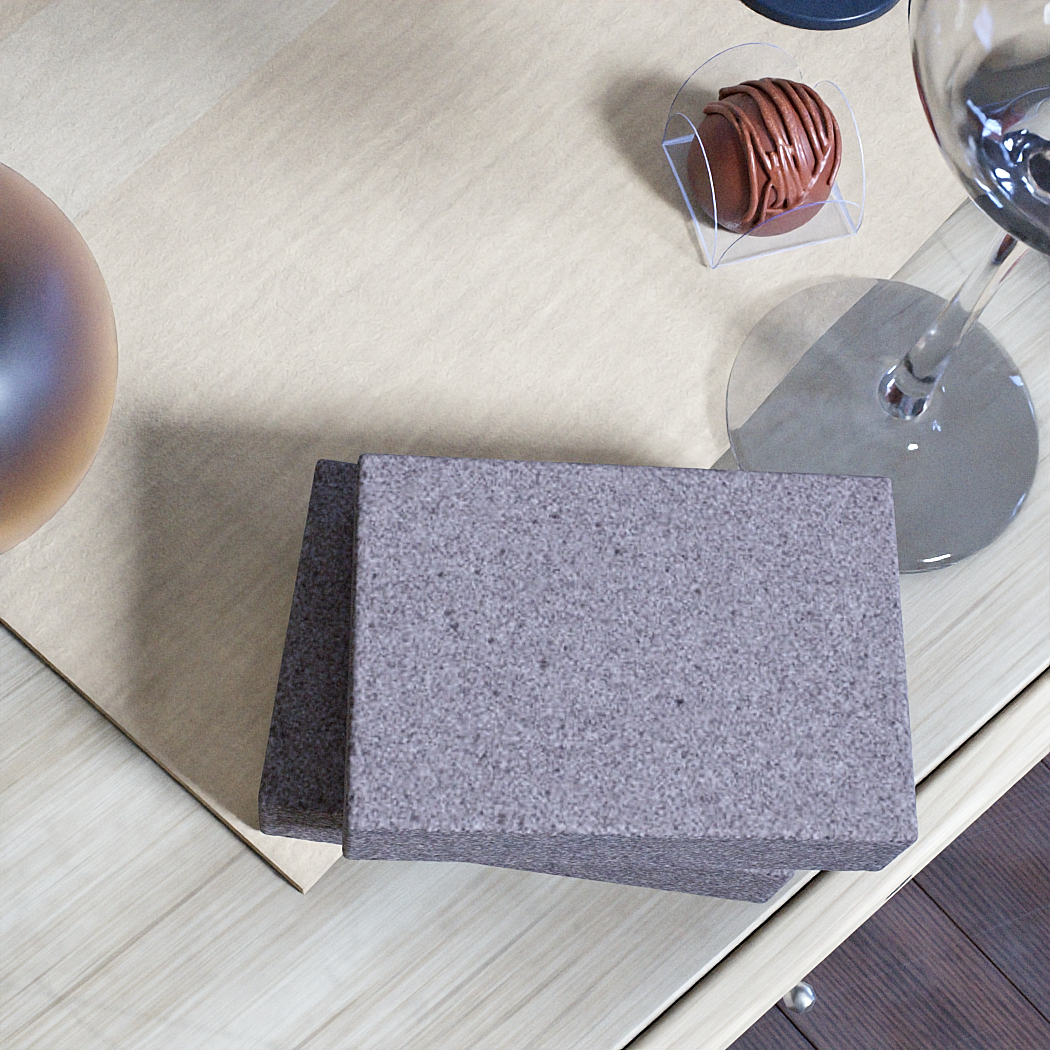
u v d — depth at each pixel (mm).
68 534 411
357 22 471
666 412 432
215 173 450
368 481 362
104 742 398
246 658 402
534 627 356
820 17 475
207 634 404
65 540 410
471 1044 378
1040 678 418
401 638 352
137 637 403
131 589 407
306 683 373
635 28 475
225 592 408
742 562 365
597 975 385
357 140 457
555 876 392
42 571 407
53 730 398
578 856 358
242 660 402
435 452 425
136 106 456
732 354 440
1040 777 1367
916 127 469
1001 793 425
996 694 415
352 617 353
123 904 384
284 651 375
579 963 385
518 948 386
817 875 399
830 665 360
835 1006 1292
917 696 413
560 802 344
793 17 475
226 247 442
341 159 454
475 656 352
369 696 347
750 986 386
